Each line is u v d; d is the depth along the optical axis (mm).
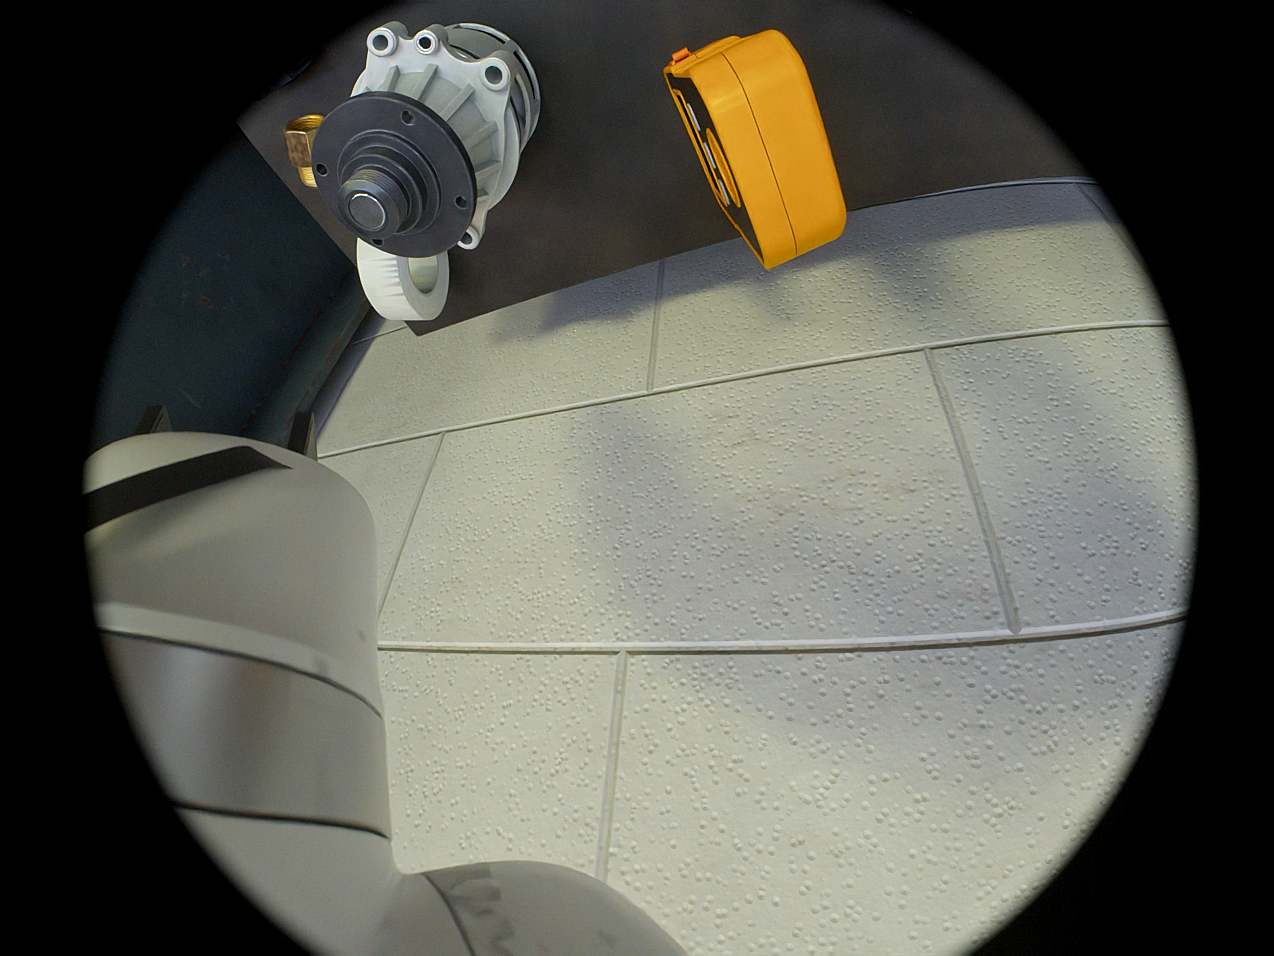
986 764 193
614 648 280
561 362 443
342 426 519
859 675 231
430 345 546
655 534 312
